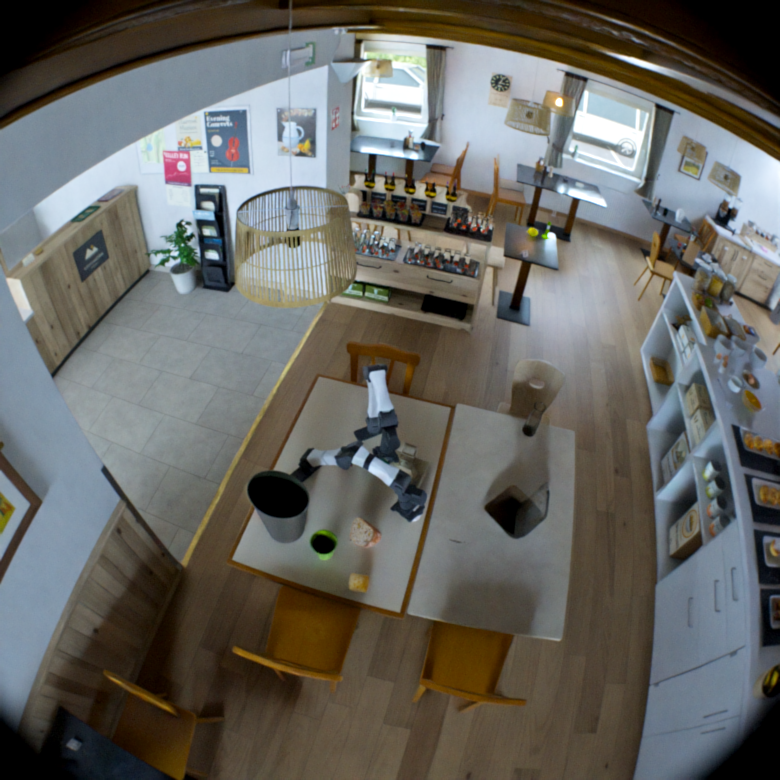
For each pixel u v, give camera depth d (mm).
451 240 5299
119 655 1801
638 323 4502
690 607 1923
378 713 2020
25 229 4339
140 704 1534
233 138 3315
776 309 4925
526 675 2173
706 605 1773
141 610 2029
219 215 3894
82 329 3734
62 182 1062
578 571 2631
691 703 1474
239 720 1909
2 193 830
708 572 1878
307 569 1845
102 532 1679
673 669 1804
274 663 1445
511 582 1854
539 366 2673
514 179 6018
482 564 1913
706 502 2228
